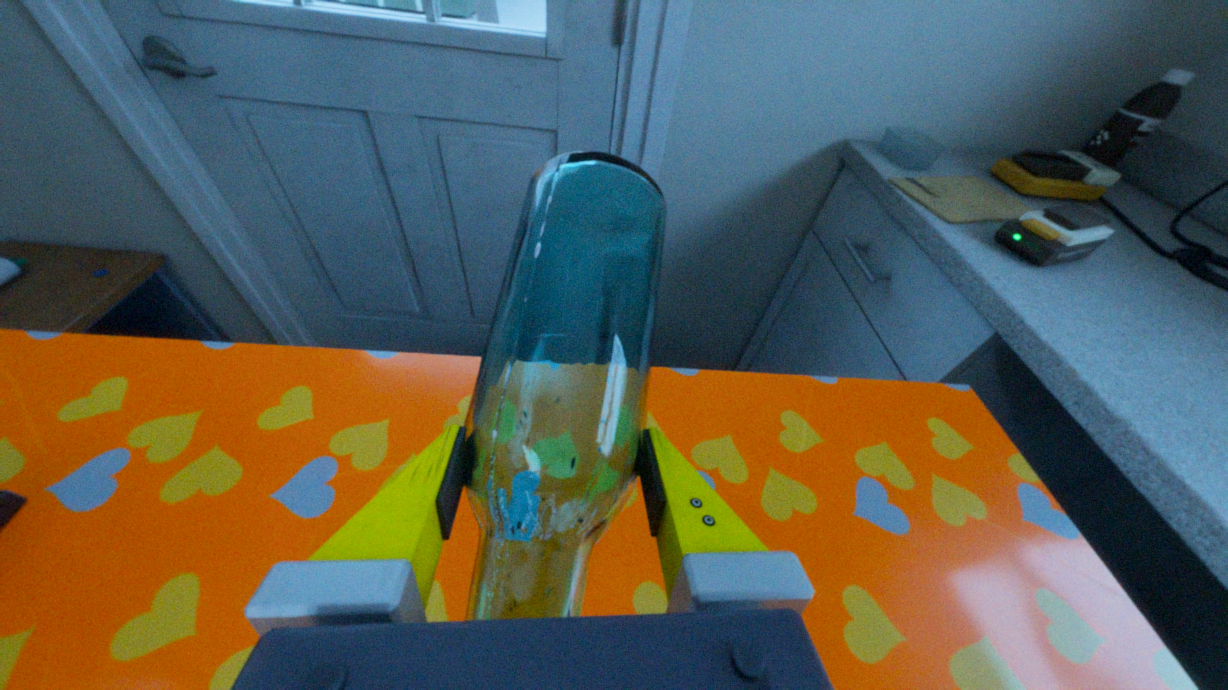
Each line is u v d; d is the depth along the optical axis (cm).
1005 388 64.2
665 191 97.0
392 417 35.3
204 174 94.6
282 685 6.8
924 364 66.1
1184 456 37.5
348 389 36.8
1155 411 41.1
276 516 29.2
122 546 27.1
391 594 8.8
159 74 79.9
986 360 59.2
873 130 86.5
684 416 38.3
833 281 91.4
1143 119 73.7
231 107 84.9
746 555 10.3
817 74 79.0
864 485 35.3
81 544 27.0
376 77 80.0
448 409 36.4
